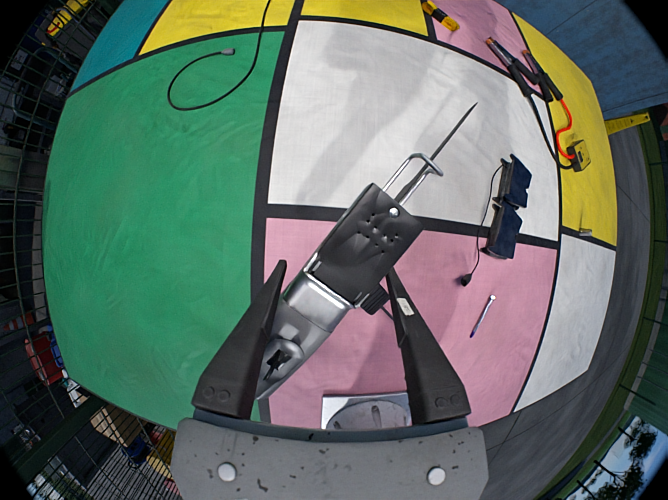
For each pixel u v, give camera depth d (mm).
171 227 279
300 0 244
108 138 242
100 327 279
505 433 1541
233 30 244
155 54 228
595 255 377
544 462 2072
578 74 313
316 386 326
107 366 287
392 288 122
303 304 122
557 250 350
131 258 276
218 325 302
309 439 58
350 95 282
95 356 282
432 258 320
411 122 294
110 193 258
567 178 336
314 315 124
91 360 281
